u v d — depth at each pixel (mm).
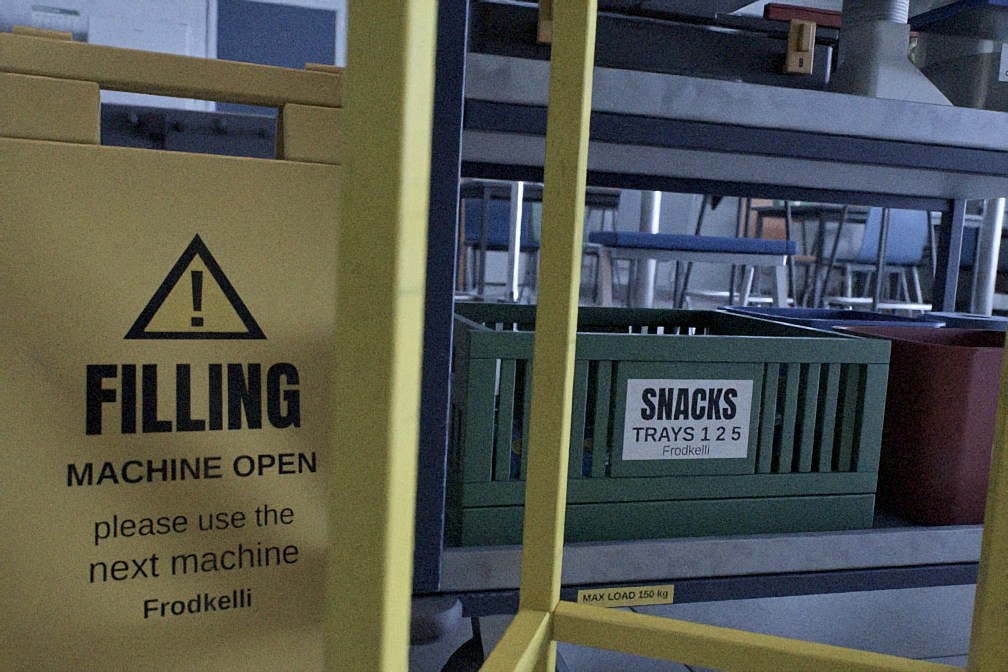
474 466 712
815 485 805
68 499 627
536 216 5637
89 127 667
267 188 715
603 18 733
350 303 312
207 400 674
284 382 699
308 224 724
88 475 634
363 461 317
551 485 616
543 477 617
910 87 807
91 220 659
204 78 707
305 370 706
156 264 673
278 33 6444
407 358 320
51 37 671
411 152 308
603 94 665
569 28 584
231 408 679
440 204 641
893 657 582
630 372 744
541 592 626
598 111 668
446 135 636
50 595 614
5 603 603
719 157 945
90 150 665
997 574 542
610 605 718
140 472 648
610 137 670
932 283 3644
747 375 775
